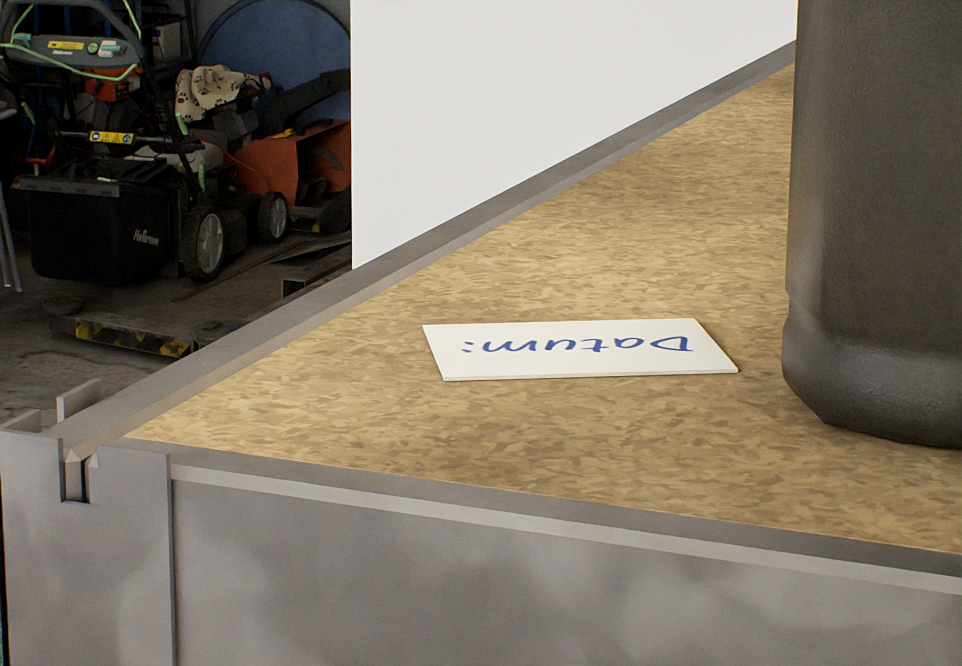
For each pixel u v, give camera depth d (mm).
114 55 7369
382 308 505
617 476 393
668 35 4361
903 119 392
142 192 7571
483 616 377
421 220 4682
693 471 396
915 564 350
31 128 9453
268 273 8049
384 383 448
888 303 401
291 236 8624
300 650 393
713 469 397
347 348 473
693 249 562
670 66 4375
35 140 9459
